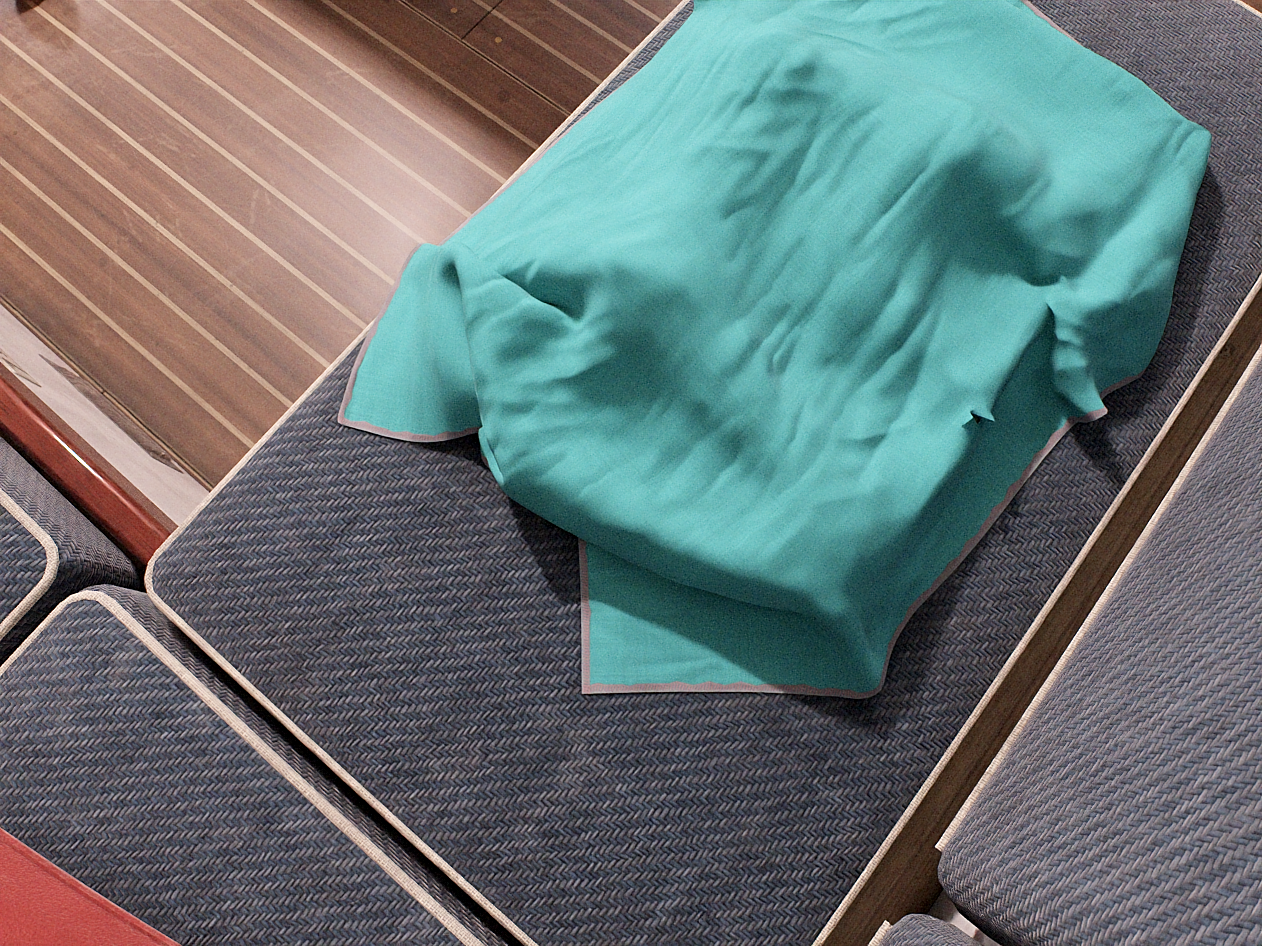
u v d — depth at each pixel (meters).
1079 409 0.465
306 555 0.472
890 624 0.448
